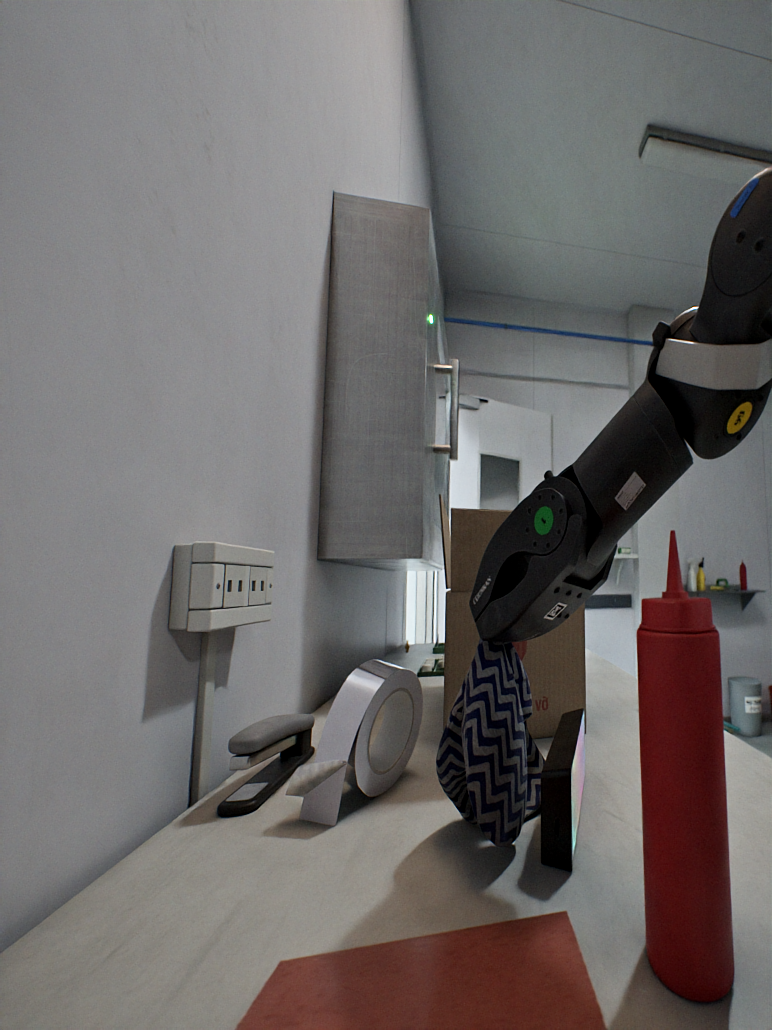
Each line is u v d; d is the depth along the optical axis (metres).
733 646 3.477
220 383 0.462
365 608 1.065
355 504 0.765
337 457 0.766
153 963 0.237
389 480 0.781
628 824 0.369
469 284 3.182
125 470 0.340
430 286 0.866
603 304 3.424
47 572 0.279
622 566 3.338
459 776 0.358
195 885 0.299
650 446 0.283
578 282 3.171
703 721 0.223
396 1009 0.191
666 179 2.367
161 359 0.377
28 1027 0.203
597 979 0.225
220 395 0.463
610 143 2.170
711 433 0.275
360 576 1.017
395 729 0.471
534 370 3.331
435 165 2.276
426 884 0.298
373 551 0.765
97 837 0.318
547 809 0.317
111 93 0.323
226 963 0.237
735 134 2.132
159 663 0.378
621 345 3.509
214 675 0.445
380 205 0.823
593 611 3.257
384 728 0.475
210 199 0.442
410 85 1.643
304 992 0.202
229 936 0.255
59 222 0.285
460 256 2.910
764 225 0.228
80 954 0.243
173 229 0.390
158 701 0.377
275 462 0.589
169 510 0.388
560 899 0.282
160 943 0.250
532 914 0.270
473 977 0.208
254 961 0.238
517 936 0.236
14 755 0.260
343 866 0.318
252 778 0.443
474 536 0.534
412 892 0.290
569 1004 0.190
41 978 0.229
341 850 0.337
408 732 0.465
